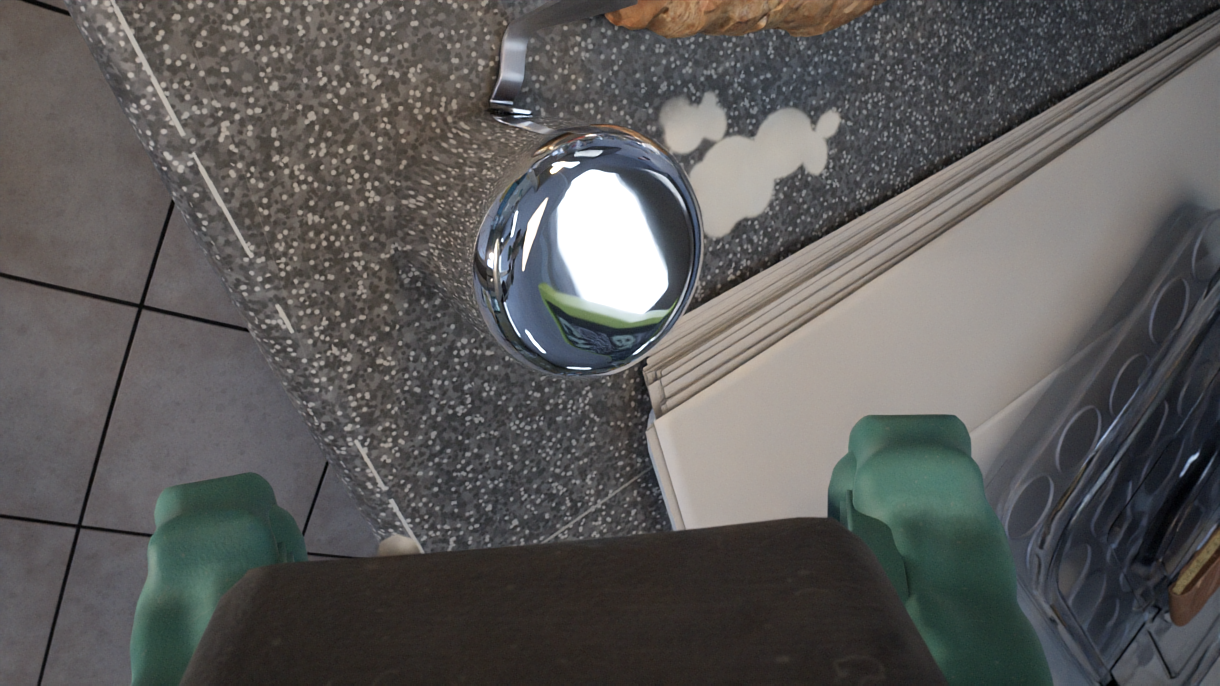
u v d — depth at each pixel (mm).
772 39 405
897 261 463
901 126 457
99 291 1147
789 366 444
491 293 279
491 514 410
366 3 321
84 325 1150
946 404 513
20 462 1158
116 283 1155
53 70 1048
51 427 1165
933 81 459
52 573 1218
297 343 347
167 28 293
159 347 1204
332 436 369
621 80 376
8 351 1114
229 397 1269
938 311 485
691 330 423
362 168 338
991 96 483
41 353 1134
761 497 462
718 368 426
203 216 321
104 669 1294
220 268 334
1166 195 566
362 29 323
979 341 511
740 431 441
